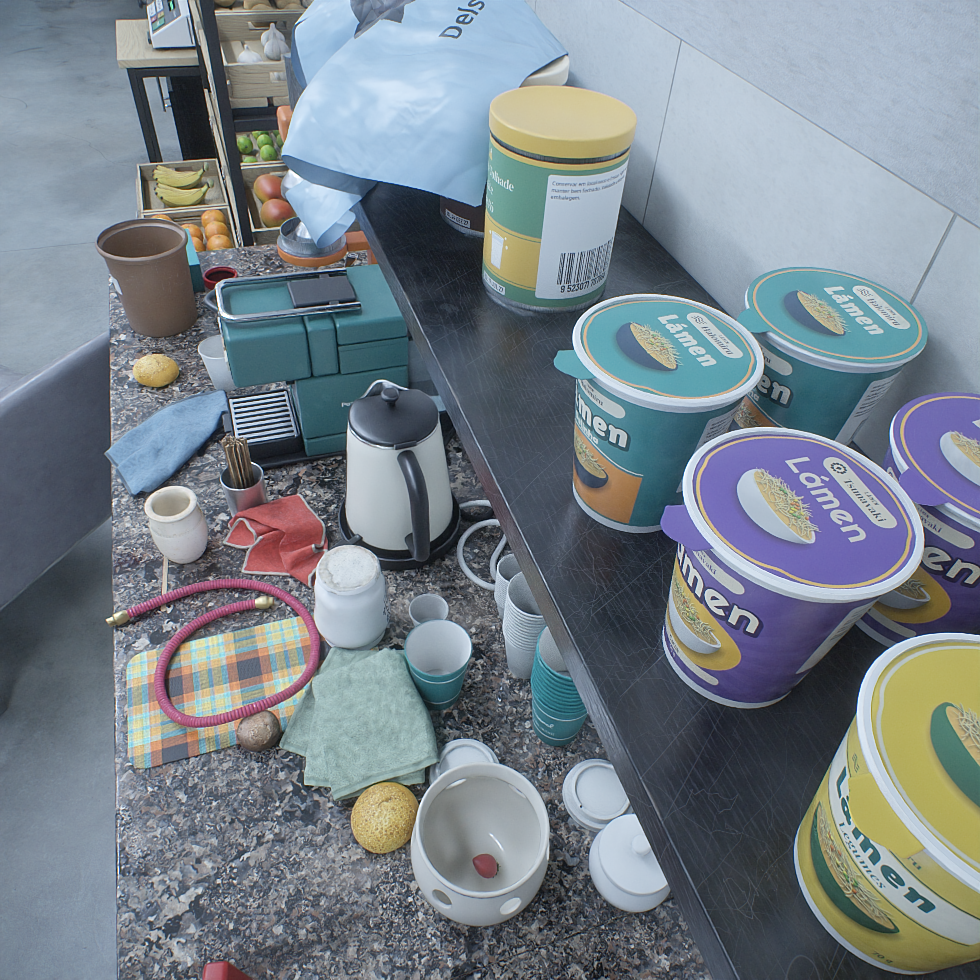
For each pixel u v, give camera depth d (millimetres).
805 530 305
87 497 1860
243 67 1611
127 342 1457
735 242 591
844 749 270
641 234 696
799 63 495
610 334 393
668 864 327
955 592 350
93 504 1886
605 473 414
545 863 760
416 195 724
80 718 1886
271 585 1067
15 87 4674
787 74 507
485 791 845
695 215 633
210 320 1523
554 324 586
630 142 532
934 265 430
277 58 1797
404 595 1084
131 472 1205
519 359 552
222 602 1058
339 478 1238
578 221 546
